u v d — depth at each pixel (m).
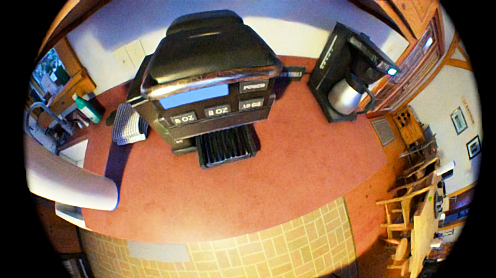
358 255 0.853
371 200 1.205
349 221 1.083
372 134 0.520
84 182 0.147
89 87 0.277
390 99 1.373
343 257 0.868
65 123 0.245
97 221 0.200
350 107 0.436
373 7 0.198
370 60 0.245
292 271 0.826
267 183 0.376
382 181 1.340
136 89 0.167
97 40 0.171
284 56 0.537
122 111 0.358
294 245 0.970
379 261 0.729
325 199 0.364
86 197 0.140
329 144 0.461
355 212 1.136
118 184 0.298
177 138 0.199
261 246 0.956
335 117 0.479
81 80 0.220
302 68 0.538
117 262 0.499
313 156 0.431
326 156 0.436
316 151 0.441
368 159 0.449
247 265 0.849
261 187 0.369
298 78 0.595
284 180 0.385
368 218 1.089
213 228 0.300
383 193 1.251
